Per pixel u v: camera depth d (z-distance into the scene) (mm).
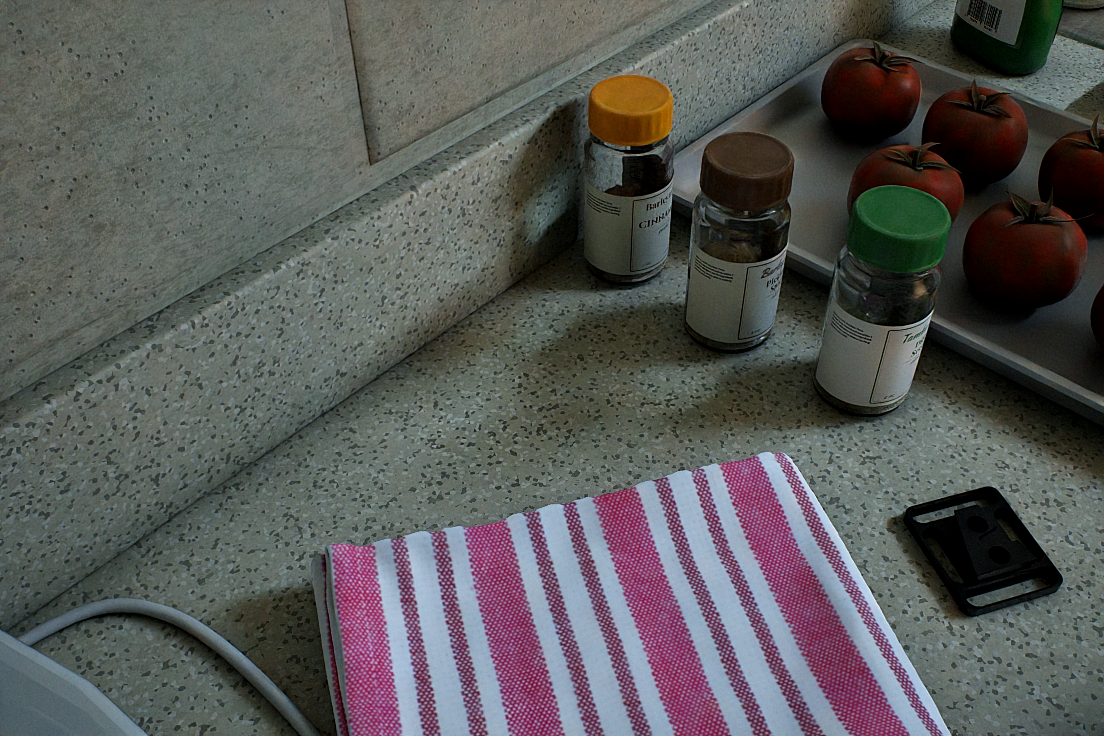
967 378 571
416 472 530
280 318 501
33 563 458
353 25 474
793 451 536
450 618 455
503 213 590
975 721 430
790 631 447
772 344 592
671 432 546
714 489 492
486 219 581
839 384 540
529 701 428
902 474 524
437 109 536
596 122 564
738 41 688
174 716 437
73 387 433
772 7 699
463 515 510
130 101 408
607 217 595
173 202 446
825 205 680
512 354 589
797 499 492
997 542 483
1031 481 519
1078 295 614
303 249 496
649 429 548
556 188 616
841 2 768
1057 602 469
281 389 524
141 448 474
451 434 548
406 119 523
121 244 436
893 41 843
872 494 515
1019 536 494
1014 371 556
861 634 437
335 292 520
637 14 622
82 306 436
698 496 489
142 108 414
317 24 457
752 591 463
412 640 445
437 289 578
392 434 548
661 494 487
